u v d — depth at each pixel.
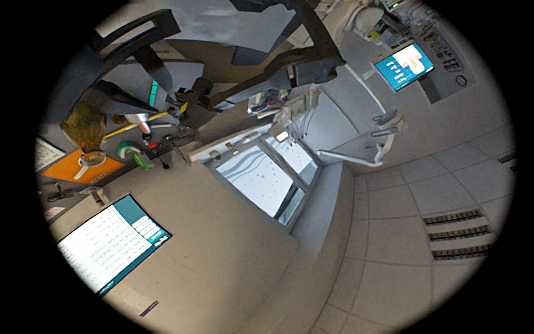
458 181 0.464
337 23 0.351
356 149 1.686
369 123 1.328
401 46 0.275
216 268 0.459
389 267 0.449
